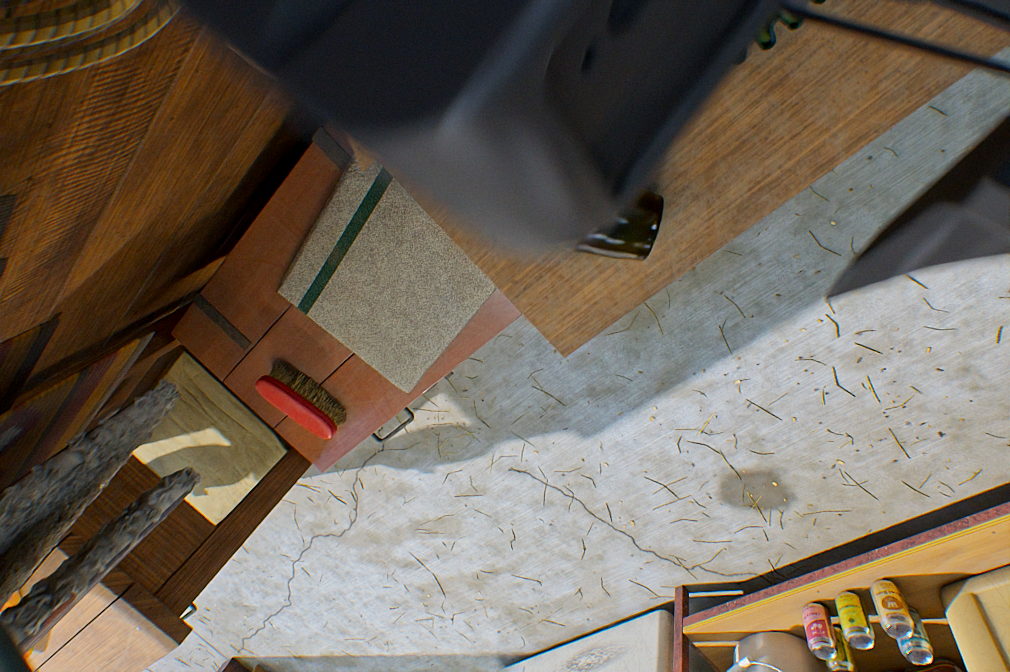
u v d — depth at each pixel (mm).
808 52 453
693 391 1513
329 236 1071
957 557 1328
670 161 515
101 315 1150
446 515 1966
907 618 1307
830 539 1601
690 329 1440
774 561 1685
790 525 1616
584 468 1720
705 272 1367
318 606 2413
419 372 1161
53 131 620
